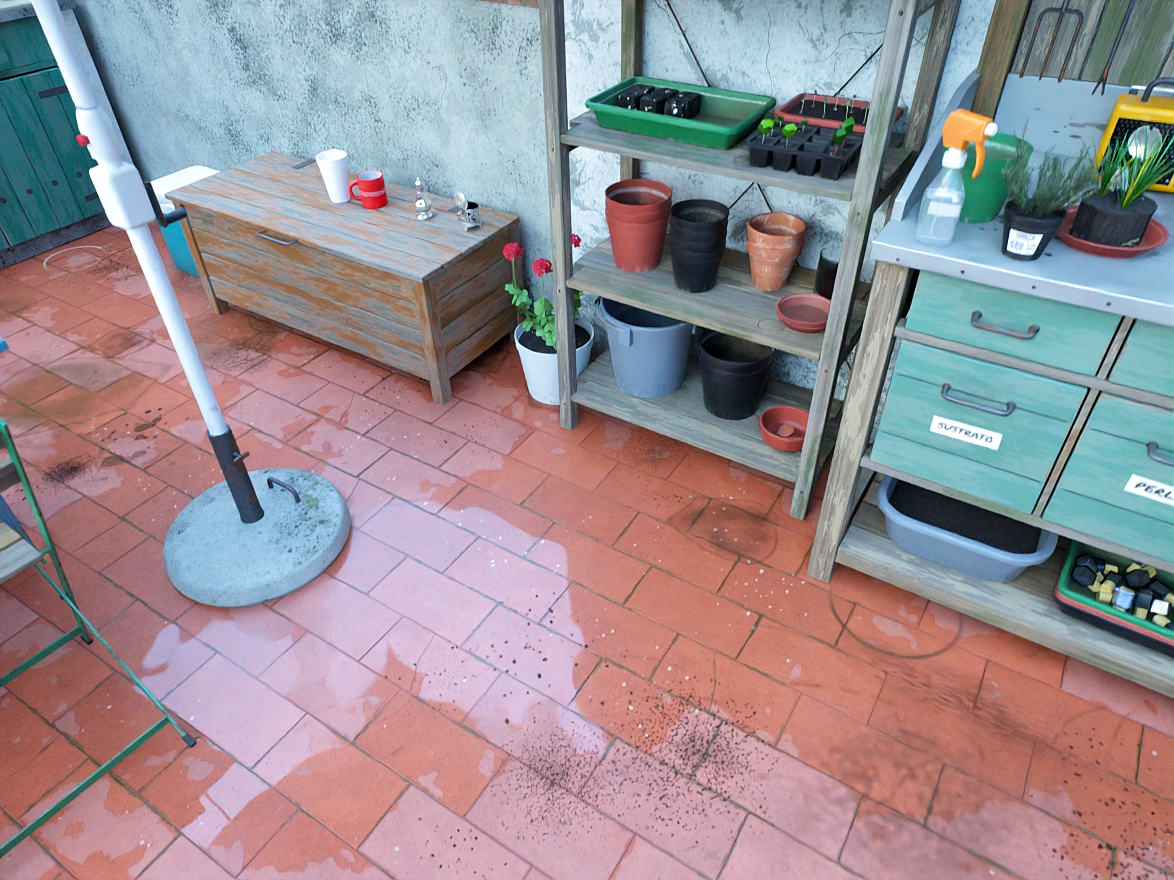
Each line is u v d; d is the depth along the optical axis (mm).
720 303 1987
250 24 2774
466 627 1861
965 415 1510
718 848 1472
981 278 1325
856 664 1765
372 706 1709
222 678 1771
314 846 1491
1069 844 1470
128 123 3505
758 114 1774
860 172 1536
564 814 1524
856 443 1670
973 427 1514
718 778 1572
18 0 3074
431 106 2539
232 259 2729
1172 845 1468
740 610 1883
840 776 1572
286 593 1939
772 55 1893
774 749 1616
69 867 1476
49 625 1894
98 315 2984
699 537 2066
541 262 2231
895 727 1649
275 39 2748
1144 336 1275
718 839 1484
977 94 1652
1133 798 1533
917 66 1745
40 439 2428
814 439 1937
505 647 1816
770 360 2114
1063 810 1517
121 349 2803
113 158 1457
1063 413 1409
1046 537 1716
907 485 1903
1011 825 1497
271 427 2451
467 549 2048
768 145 1638
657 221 2013
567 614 1883
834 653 1787
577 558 2017
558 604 1906
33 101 3156
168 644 1844
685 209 2000
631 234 2028
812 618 1861
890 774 1573
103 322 2945
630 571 1980
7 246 3241
